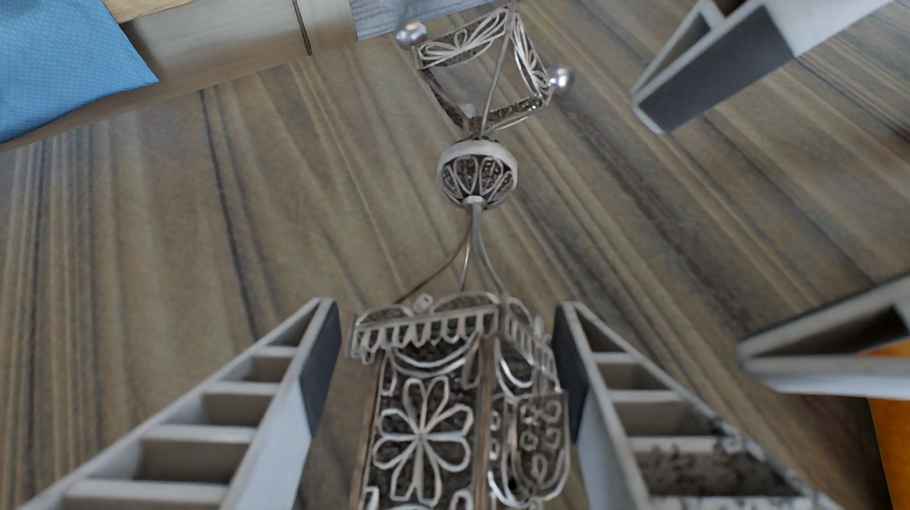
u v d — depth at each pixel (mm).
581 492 228
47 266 315
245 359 83
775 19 79
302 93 399
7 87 378
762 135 350
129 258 315
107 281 306
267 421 70
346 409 255
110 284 305
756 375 61
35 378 272
